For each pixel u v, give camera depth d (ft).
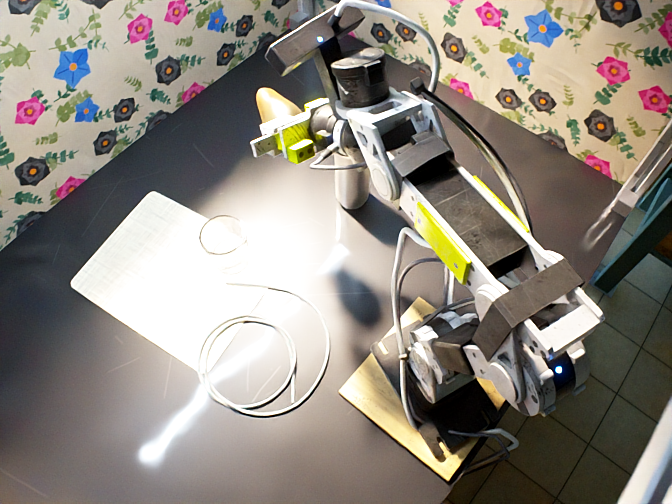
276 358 2.777
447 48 3.572
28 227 3.261
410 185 1.607
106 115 3.276
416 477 2.445
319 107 2.107
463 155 3.476
